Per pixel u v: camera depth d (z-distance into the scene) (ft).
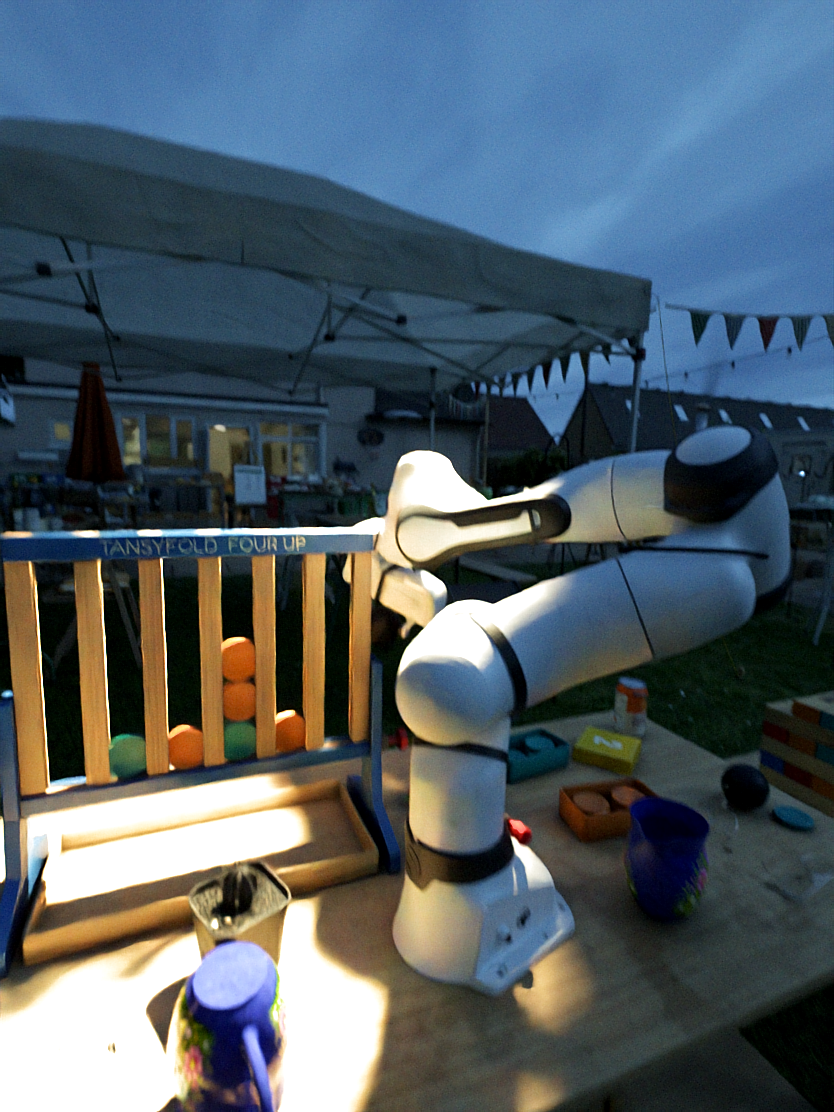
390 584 3.244
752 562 1.897
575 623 1.794
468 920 2.001
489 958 2.059
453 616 2.039
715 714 9.091
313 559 2.534
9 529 11.347
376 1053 1.765
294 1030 1.830
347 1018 1.876
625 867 2.396
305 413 42.796
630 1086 3.069
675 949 2.190
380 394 49.875
